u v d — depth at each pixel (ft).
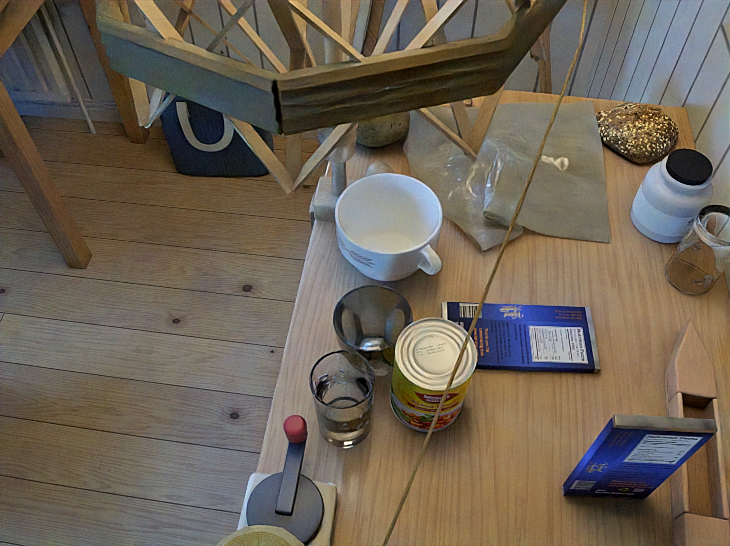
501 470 2.159
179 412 5.026
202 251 5.935
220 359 5.295
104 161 6.609
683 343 2.317
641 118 2.957
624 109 3.049
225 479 4.723
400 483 2.136
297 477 2.006
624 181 2.921
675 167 2.514
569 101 3.238
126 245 5.977
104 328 5.463
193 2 1.738
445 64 1.539
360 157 3.007
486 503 2.096
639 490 2.027
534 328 2.439
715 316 2.505
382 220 2.709
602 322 2.492
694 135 3.260
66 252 5.635
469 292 2.573
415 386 1.995
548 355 2.373
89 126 6.758
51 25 5.816
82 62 6.408
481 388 2.333
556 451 2.196
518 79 5.913
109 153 6.676
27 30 5.839
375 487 2.128
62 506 4.599
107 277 5.768
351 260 2.466
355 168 2.966
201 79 1.566
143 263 5.857
